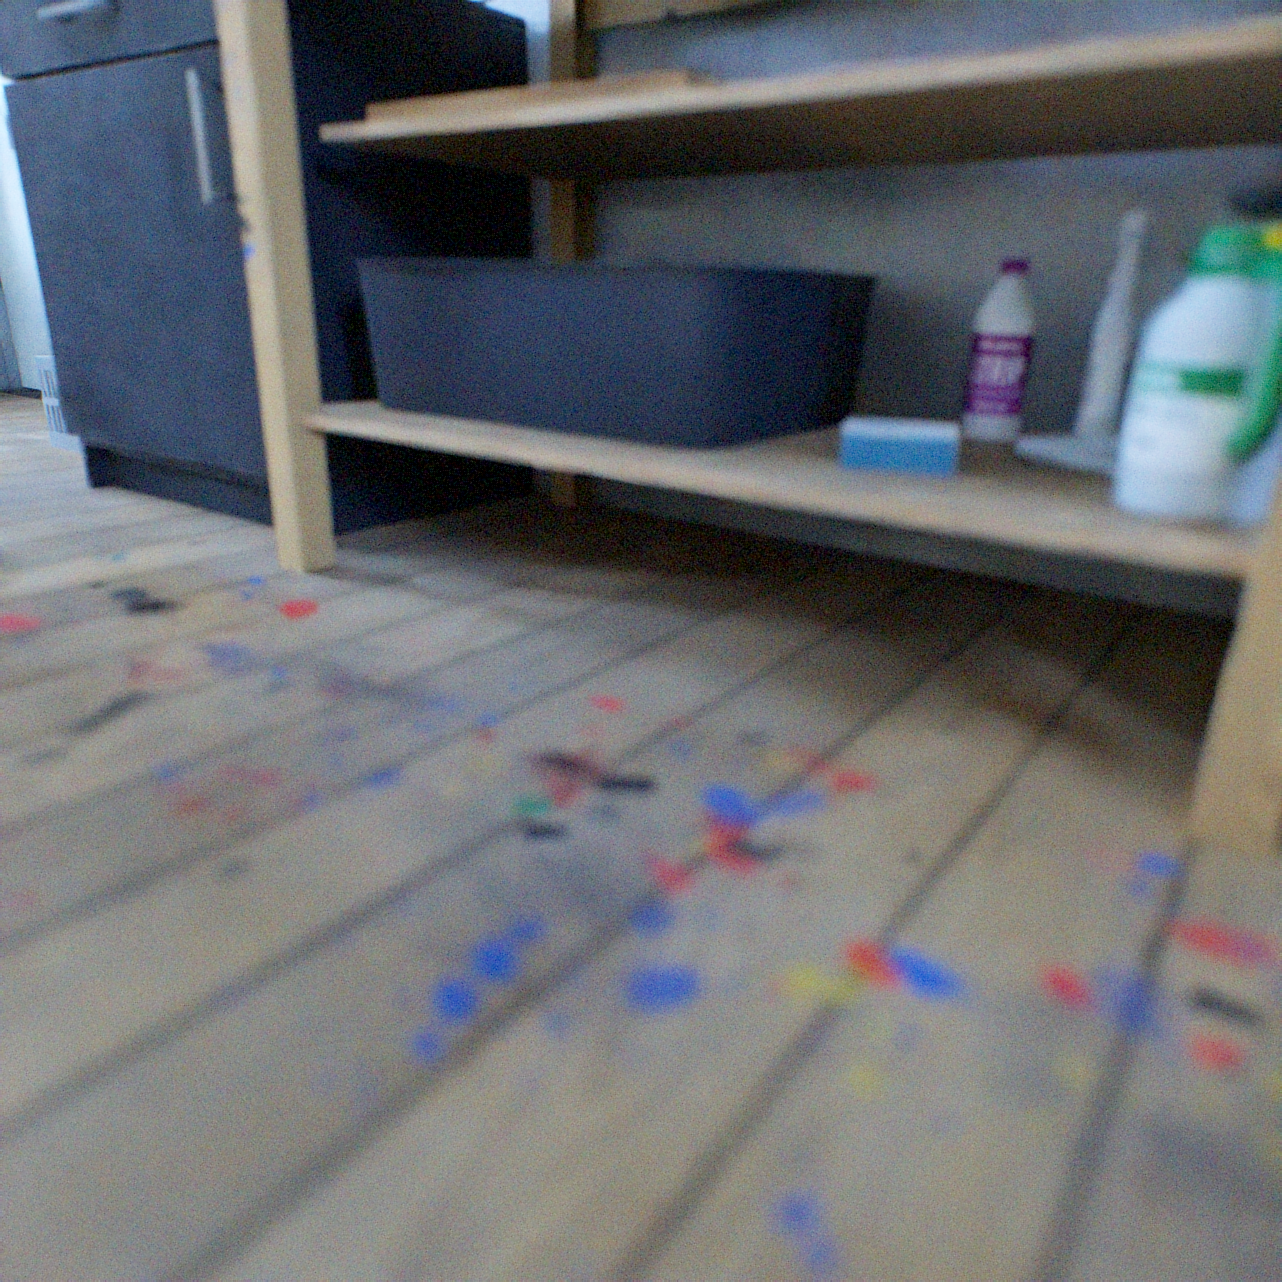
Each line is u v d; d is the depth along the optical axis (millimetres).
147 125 1382
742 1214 424
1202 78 775
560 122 1051
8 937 587
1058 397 1313
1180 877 683
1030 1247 414
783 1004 549
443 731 871
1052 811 766
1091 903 650
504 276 1114
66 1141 451
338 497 1517
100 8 1372
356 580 1306
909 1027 535
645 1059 507
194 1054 502
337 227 1411
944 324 1375
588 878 660
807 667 1047
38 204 1611
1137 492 794
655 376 1037
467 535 1559
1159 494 778
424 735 862
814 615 1219
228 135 1285
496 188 1641
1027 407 1339
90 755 810
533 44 1649
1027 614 1247
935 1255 409
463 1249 405
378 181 1450
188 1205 422
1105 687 1017
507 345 1145
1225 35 700
